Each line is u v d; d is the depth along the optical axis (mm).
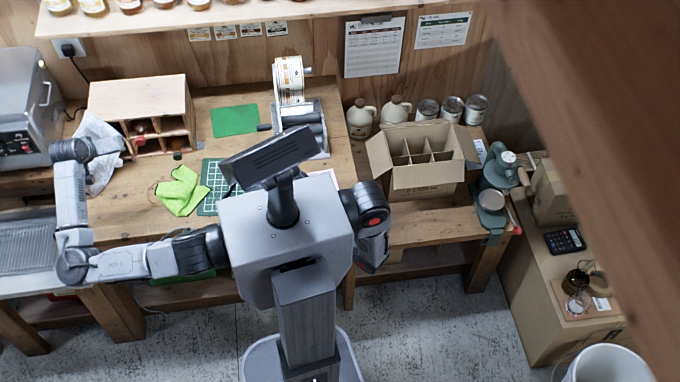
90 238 1605
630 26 285
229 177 1285
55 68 2167
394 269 2730
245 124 2230
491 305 2798
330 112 2274
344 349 2402
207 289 2662
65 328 2712
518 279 2636
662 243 281
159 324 2725
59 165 1613
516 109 2909
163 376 2592
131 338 2648
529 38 391
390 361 2640
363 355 2654
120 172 2100
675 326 279
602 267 335
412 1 1939
